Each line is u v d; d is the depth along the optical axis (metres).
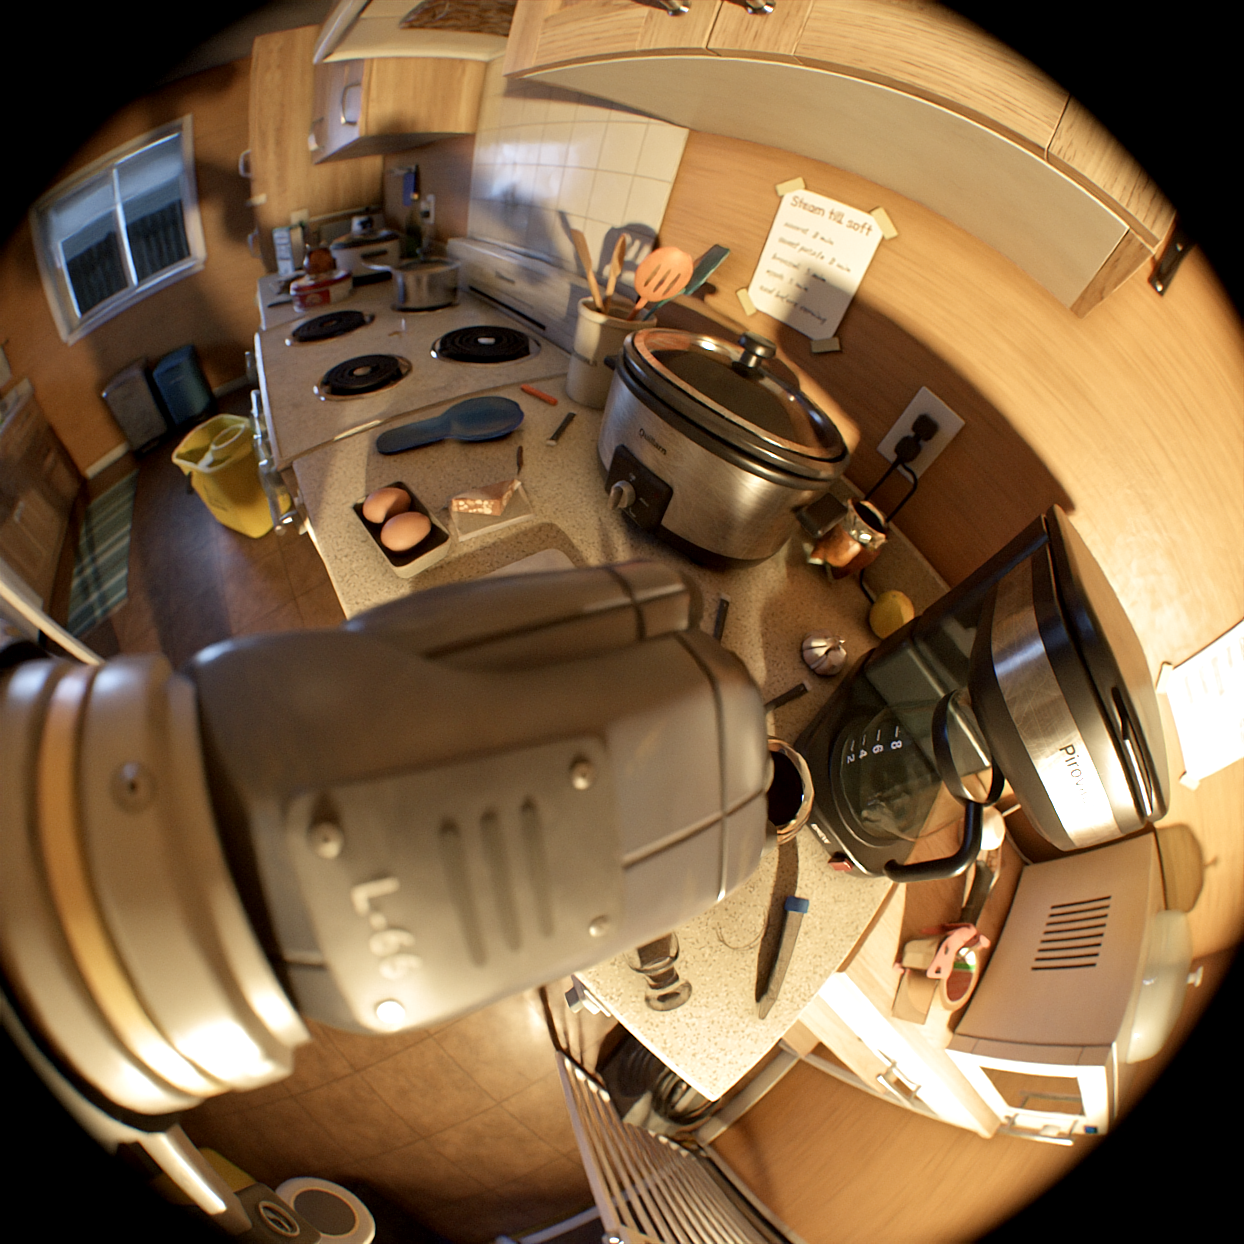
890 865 0.255
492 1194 0.409
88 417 0.994
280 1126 0.355
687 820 0.060
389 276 0.871
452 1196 0.371
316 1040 0.607
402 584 0.383
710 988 0.254
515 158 0.513
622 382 0.381
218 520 1.321
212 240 0.922
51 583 0.877
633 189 0.431
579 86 0.182
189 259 0.939
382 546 0.392
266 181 0.584
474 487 0.467
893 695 0.367
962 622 0.273
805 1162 0.340
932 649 0.309
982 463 0.327
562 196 0.525
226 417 1.130
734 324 0.494
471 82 0.350
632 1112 0.513
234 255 1.117
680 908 0.059
